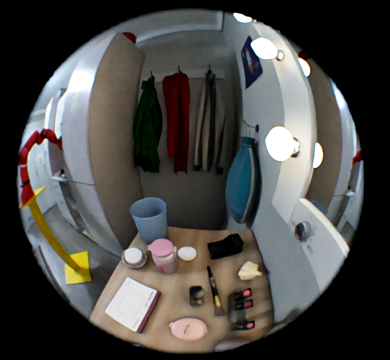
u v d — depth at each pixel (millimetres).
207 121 640
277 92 178
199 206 1029
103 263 687
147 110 647
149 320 81
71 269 363
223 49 437
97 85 287
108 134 530
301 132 116
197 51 486
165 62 564
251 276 174
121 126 637
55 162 676
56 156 679
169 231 398
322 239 53
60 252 303
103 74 276
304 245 89
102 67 230
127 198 806
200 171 908
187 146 773
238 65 378
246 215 377
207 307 132
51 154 572
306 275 58
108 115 481
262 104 290
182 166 906
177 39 406
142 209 361
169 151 747
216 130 655
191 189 976
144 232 288
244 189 365
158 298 150
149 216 384
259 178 384
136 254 251
